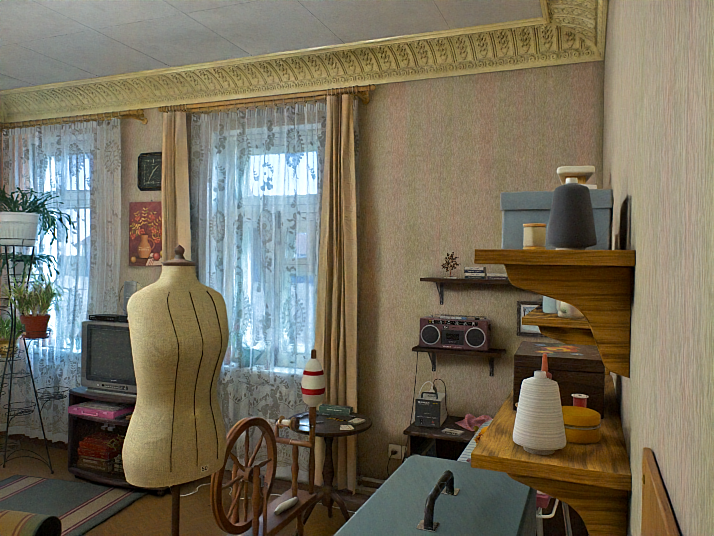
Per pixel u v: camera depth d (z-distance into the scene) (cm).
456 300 342.7
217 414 200.5
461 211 342.0
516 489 98.0
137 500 361.6
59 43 345.6
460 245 342.1
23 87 435.8
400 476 103.1
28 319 386.6
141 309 183.8
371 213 363.1
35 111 467.3
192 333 187.6
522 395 81.2
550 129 323.7
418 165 351.9
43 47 352.6
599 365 99.0
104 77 406.4
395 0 281.5
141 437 184.1
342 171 348.0
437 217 347.3
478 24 307.9
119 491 372.6
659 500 38.5
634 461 68.8
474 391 338.5
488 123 336.4
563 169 173.6
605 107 270.6
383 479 359.0
